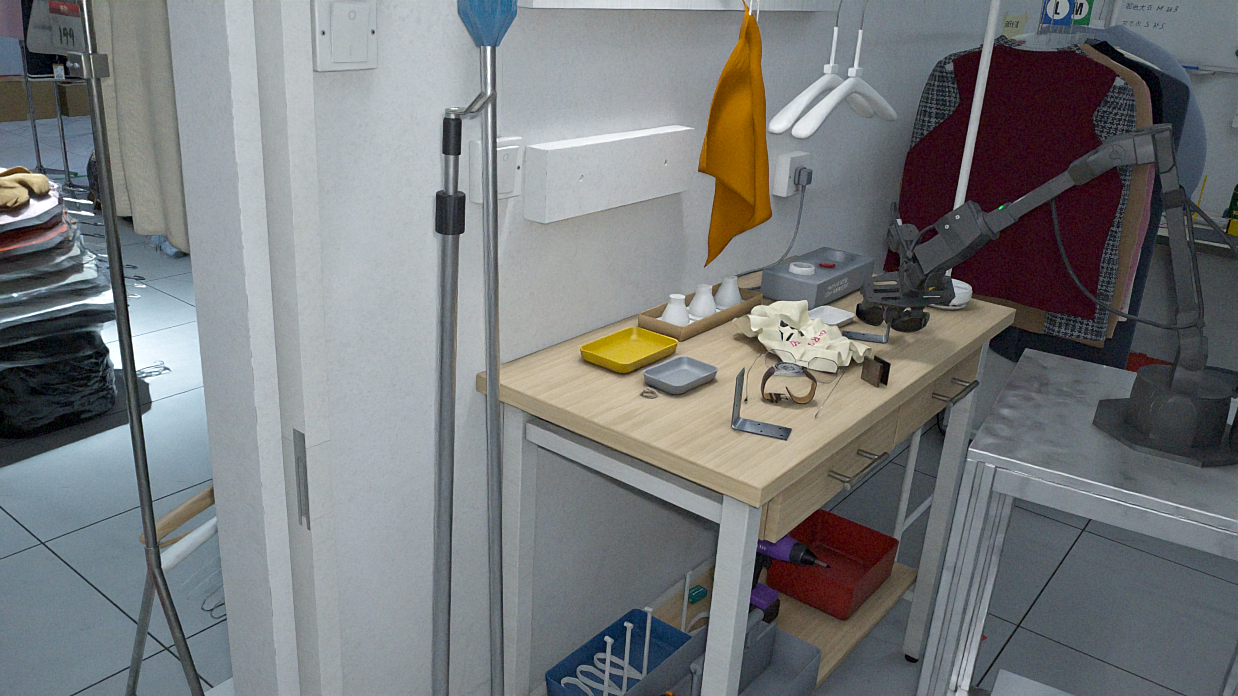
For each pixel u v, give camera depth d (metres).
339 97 1.173
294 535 1.280
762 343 1.625
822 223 2.311
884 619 2.388
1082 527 2.856
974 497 1.366
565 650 1.915
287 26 1.036
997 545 1.823
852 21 2.160
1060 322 2.297
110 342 3.717
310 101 1.083
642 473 1.385
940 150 2.343
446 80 1.297
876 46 2.288
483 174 1.268
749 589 1.348
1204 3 3.332
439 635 1.339
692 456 1.283
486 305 1.325
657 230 1.778
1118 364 2.614
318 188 1.184
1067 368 1.652
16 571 2.353
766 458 1.290
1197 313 1.346
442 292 1.155
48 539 2.486
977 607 1.885
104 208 1.431
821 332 1.676
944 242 1.497
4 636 2.133
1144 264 2.515
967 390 1.761
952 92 2.335
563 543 1.809
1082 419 1.457
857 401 1.482
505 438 1.536
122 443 2.981
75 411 3.011
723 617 1.346
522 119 1.429
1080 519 2.899
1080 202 2.178
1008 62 2.200
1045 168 2.205
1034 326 2.394
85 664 2.069
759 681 1.819
